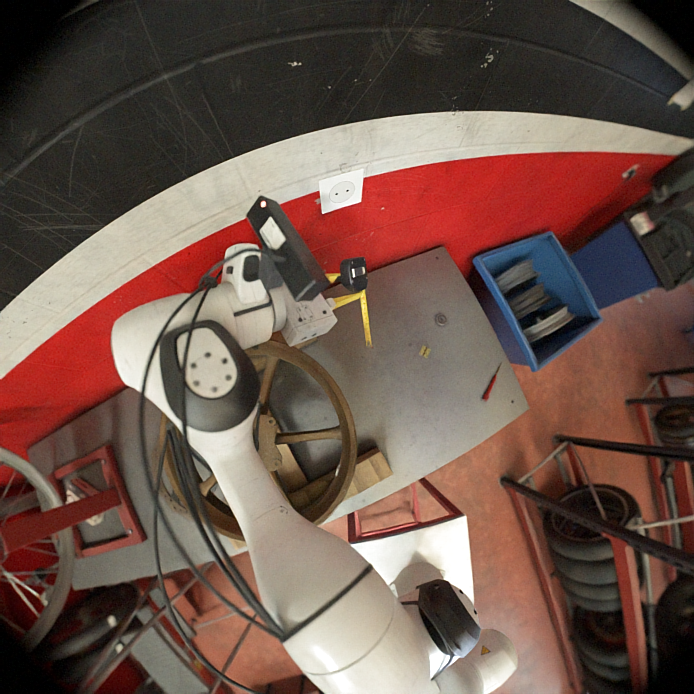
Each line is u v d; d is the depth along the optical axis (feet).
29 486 3.010
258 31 0.403
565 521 3.831
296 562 0.545
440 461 2.121
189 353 0.614
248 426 0.782
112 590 2.847
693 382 5.400
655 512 4.441
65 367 1.256
